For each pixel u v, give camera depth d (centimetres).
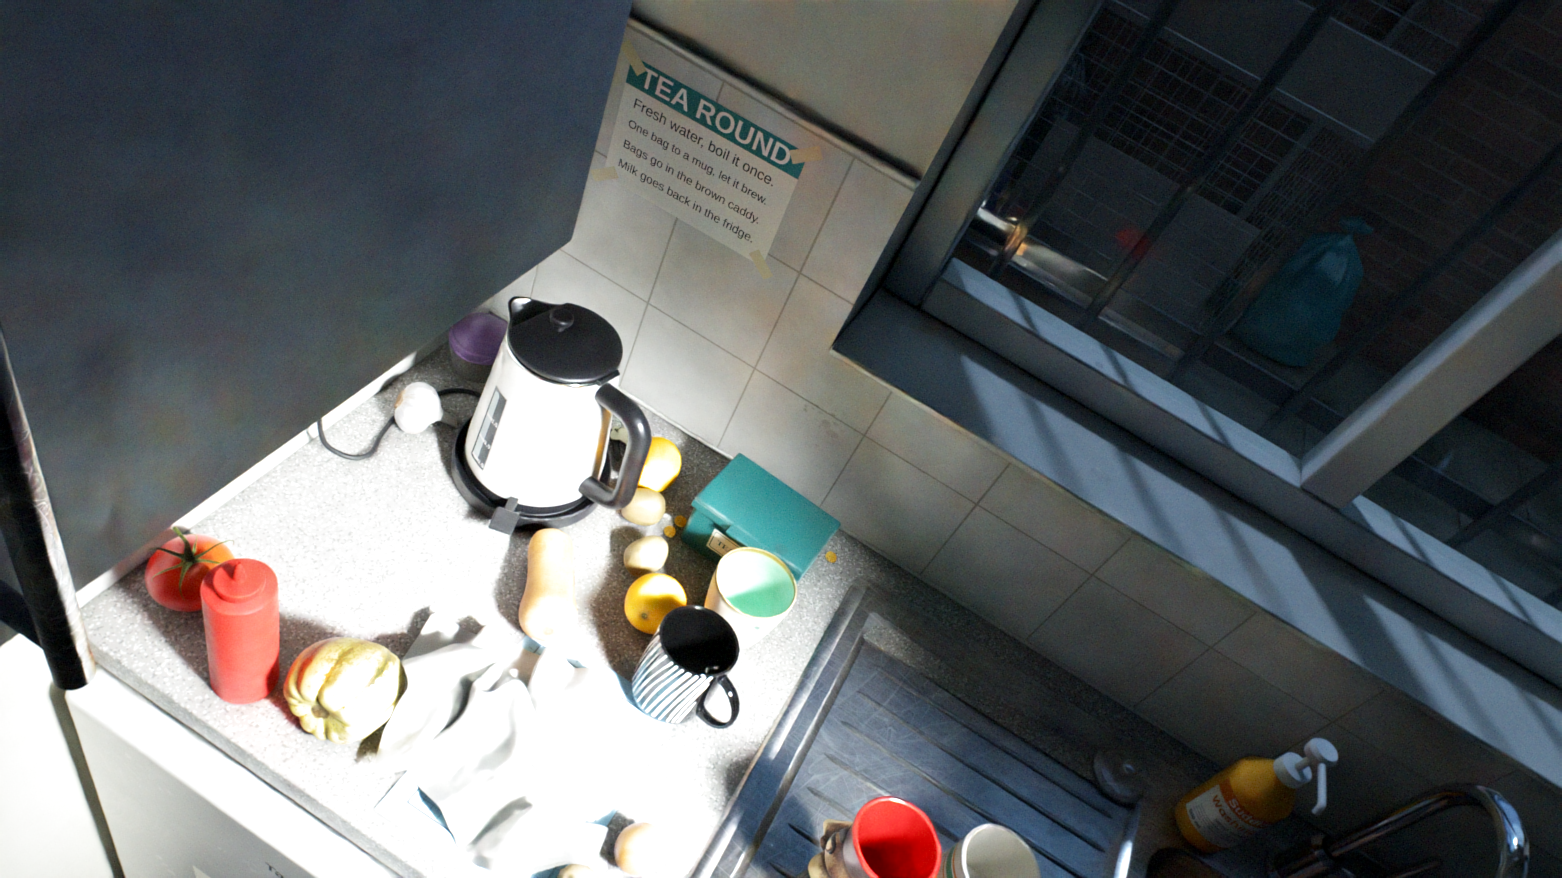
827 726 108.3
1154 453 117.3
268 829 89.7
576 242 120.1
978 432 109.1
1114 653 119.7
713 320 117.7
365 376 47.2
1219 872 111.8
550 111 48.6
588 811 93.2
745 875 94.7
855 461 120.4
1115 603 115.4
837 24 92.3
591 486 110.6
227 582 79.1
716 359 120.9
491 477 108.7
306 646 95.1
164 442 36.7
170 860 109.9
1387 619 110.9
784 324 113.5
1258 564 109.9
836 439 119.8
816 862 87.1
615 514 117.4
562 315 101.3
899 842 87.1
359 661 86.4
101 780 103.1
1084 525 111.1
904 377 111.3
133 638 90.4
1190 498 113.8
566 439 104.5
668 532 117.8
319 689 84.7
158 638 91.1
